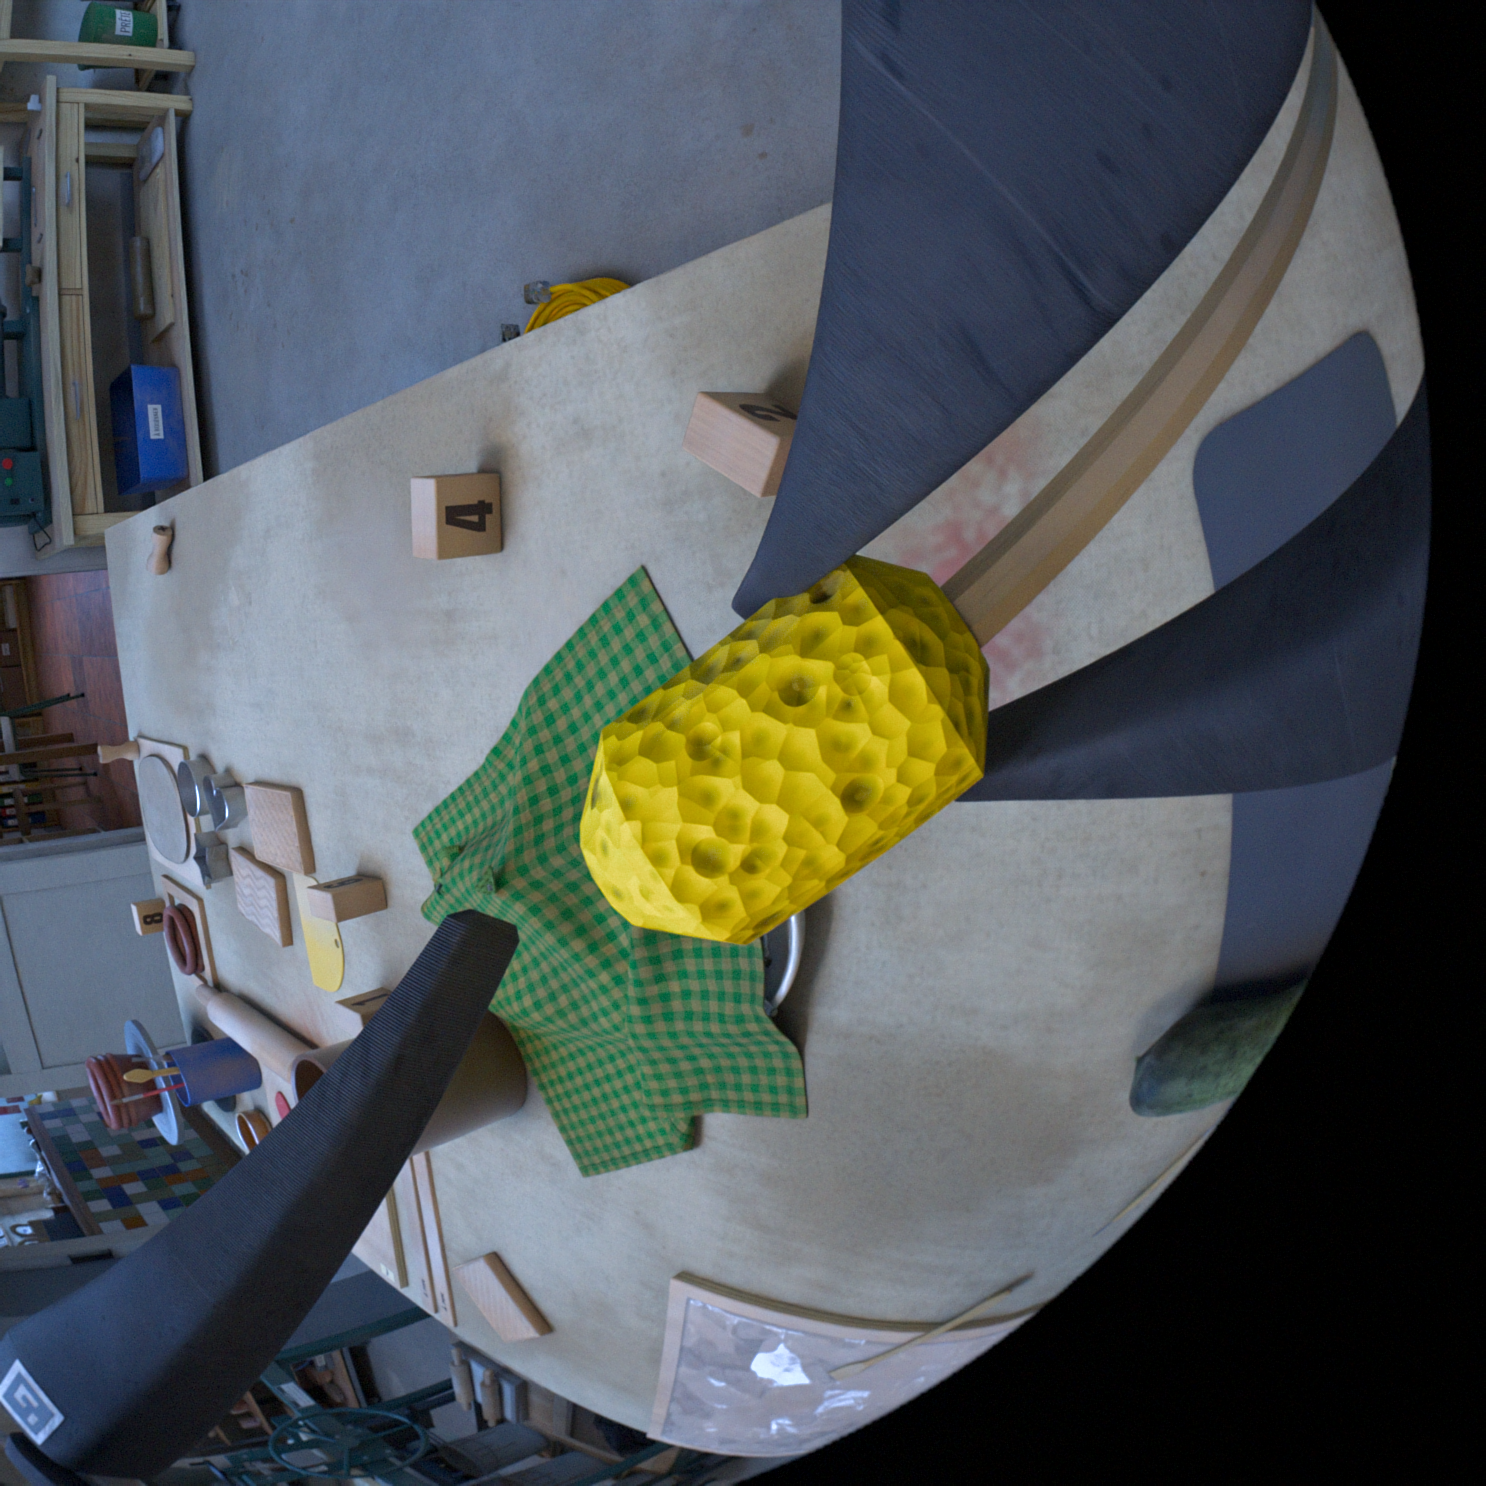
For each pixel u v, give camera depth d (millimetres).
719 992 424
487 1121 586
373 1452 991
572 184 1638
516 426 594
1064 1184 208
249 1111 1091
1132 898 242
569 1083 555
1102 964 247
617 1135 509
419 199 2059
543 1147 579
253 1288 76
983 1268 223
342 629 803
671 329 477
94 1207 3160
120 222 3559
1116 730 55
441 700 680
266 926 970
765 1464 670
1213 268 216
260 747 972
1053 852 285
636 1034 464
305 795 887
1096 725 59
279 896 939
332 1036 878
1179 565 242
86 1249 2696
